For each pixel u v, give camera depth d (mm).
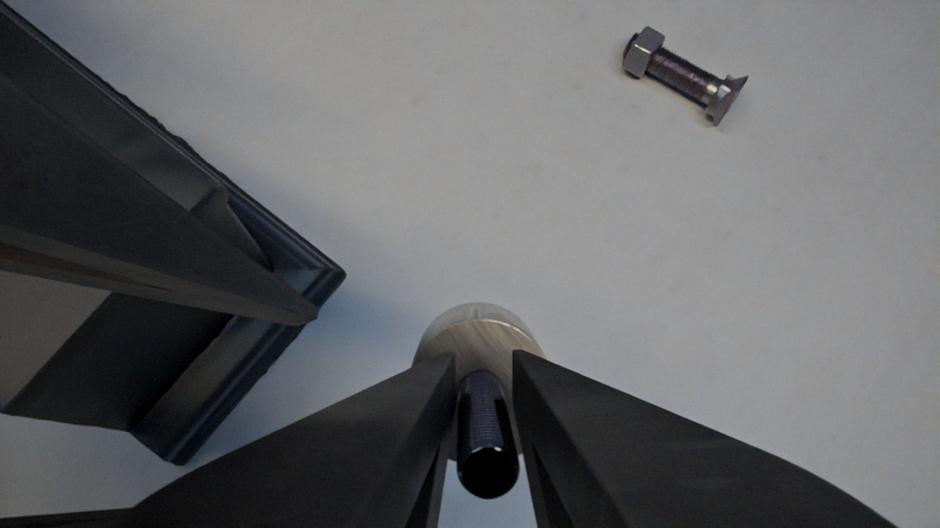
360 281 352
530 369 110
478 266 357
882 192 381
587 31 395
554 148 376
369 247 356
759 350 355
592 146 378
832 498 63
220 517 63
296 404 335
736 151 382
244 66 378
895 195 381
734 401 347
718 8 404
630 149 378
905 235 375
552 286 357
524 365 113
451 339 136
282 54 381
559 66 389
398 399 96
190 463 325
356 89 378
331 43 384
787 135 386
